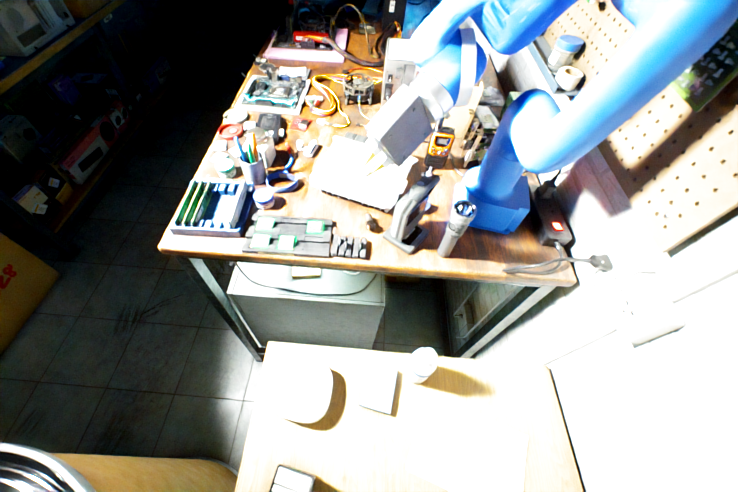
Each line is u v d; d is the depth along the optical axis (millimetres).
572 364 657
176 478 759
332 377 691
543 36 825
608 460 551
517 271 644
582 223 661
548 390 687
